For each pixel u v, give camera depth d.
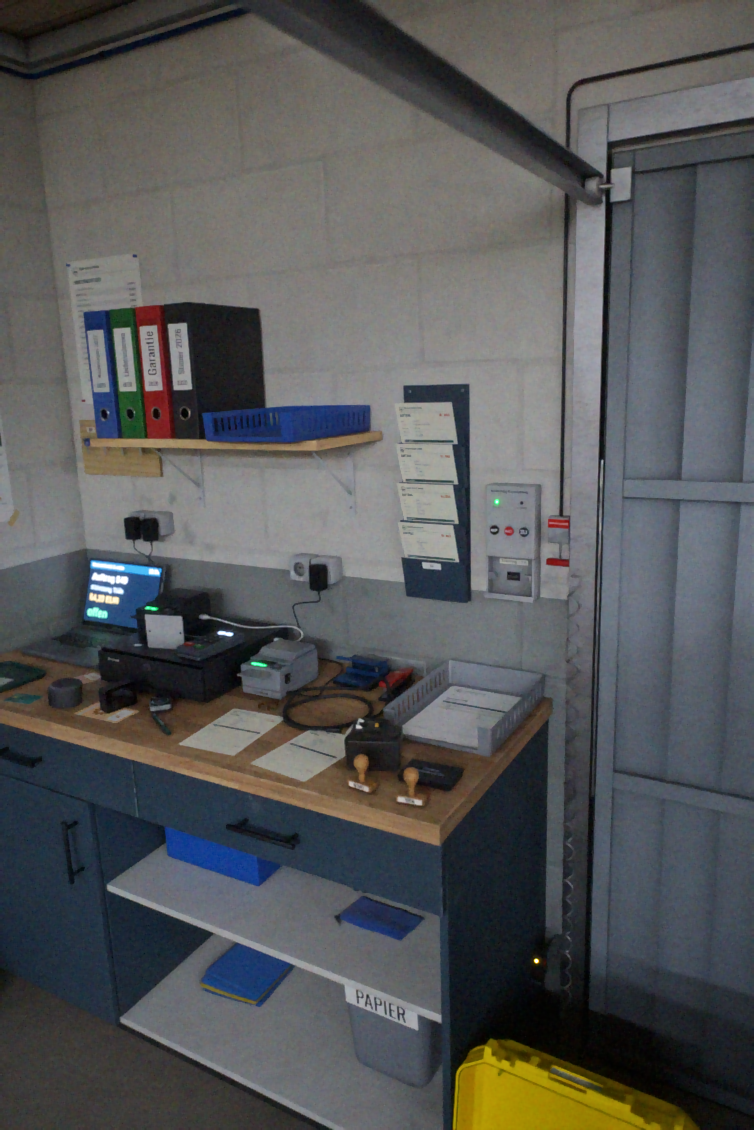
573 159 1.478
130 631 2.506
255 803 1.685
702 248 1.582
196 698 1.998
